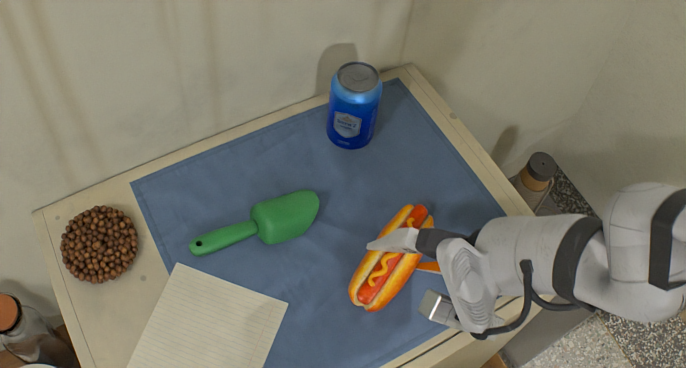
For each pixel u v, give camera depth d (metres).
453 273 0.500
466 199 0.801
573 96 1.437
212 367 0.651
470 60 1.032
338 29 0.789
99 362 0.639
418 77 0.918
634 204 0.375
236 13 0.672
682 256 0.367
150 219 0.748
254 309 0.693
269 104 0.844
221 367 0.651
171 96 0.725
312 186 0.793
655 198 0.368
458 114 1.177
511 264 0.492
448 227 0.775
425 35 0.902
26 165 0.670
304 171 0.805
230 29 0.687
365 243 0.753
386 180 0.807
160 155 0.804
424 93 0.900
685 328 1.542
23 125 0.619
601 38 1.249
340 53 0.834
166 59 0.670
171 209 0.758
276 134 0.835
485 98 1.183
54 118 0.641
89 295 0.684
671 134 1.254
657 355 1.493
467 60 1.027
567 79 1.330
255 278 0.716
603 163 1.521
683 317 1.562
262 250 0.737
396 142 0.843
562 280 0.442
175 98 0.732
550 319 1.514
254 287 0.710
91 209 0.728
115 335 0.660
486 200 0.802
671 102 1.218
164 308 0.684
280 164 0.808
